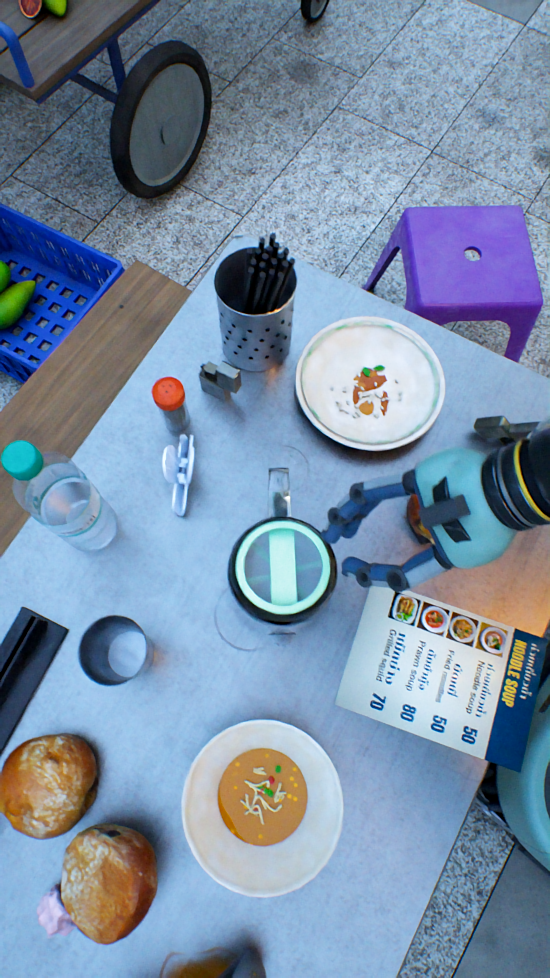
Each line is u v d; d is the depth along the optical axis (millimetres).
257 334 695
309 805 600
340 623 679
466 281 1090
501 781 940
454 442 749
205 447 746
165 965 574
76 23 1132
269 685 657
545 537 710
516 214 1137
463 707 648
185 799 563
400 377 767
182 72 1311
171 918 587
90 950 578
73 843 563
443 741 637
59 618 680
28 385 1019
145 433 752
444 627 675
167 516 718
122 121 1245
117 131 1258
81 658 586
